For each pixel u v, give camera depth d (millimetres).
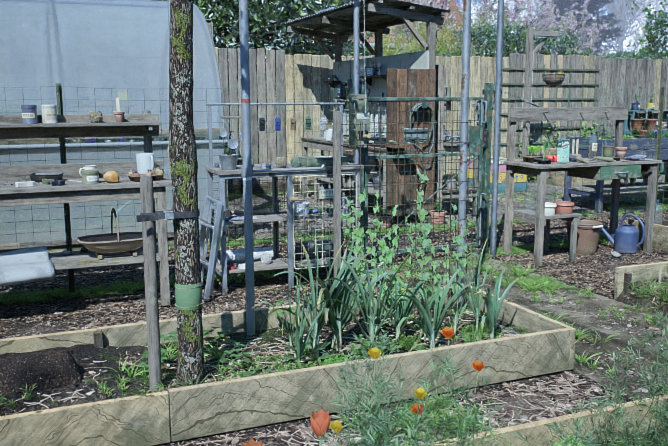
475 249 5894
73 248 5890
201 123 7024
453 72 10530
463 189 3958
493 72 10793
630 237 5925
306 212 4904
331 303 3281
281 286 4931
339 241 3584
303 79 9673
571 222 5668
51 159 8612
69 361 2909
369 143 7549
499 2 5547
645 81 11942
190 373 2947
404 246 6248
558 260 5737
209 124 4764
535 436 2364
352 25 8045
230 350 3376
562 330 3330
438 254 5938
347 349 3285
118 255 4487
